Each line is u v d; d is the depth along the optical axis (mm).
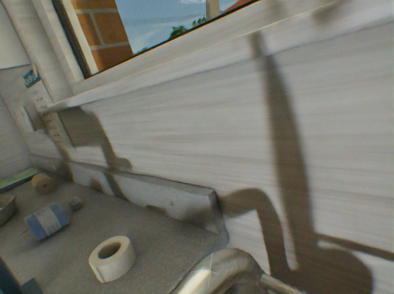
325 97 169
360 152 170
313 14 135
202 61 199
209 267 155
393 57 137
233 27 234
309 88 174
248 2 235
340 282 230
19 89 699
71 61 512
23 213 550
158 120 312
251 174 246
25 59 527
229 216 300
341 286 231
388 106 148
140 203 422
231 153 252
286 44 151
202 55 196
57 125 597
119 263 276
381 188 171
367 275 207
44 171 887
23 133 937
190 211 322
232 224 303
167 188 336
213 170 283
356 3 121
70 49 510
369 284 210
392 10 114
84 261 324
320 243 226
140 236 343
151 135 339
